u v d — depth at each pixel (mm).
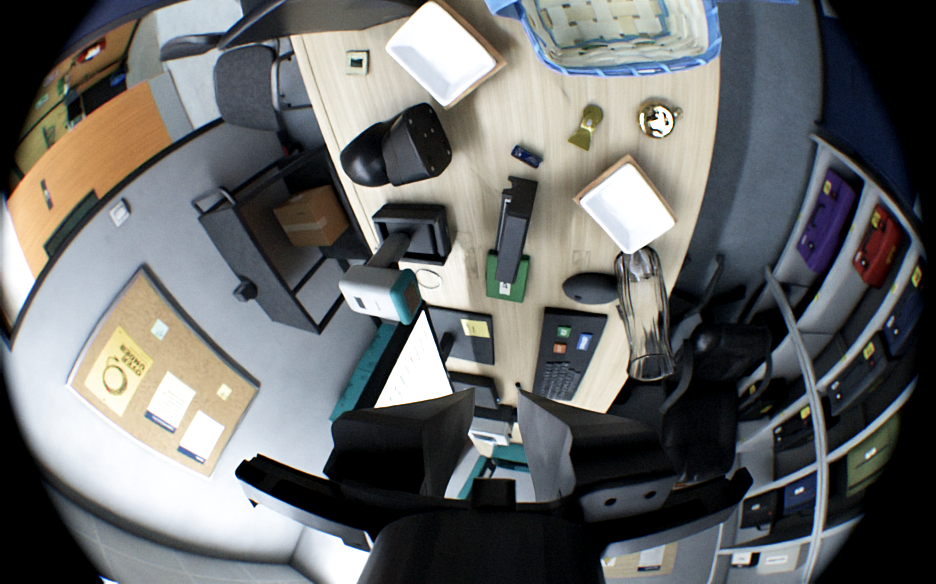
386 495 58
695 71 195
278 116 887
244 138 1186
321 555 1395
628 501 50
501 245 355
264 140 1320
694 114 234
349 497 60
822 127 364
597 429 66
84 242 418
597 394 761
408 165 328
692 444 1004
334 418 1935
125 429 540
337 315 2150
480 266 540
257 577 825
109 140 783
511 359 746
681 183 305
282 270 1619
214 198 1098
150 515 463
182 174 884
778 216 842
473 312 644
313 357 1911
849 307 450
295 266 1720
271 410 1516
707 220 1080
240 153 1189
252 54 678
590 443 63
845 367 334
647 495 51
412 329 441
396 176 352
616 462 58
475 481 54
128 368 640
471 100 328
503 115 332
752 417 1069
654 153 295
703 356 1002
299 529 1528
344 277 382
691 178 294
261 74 732
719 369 1088
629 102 263
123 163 989
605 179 310
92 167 693
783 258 868
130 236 667
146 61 961
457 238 509
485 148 374
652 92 241
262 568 984
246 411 1312
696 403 1111
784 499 445
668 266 403
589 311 535
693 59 135
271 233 1506
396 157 327
